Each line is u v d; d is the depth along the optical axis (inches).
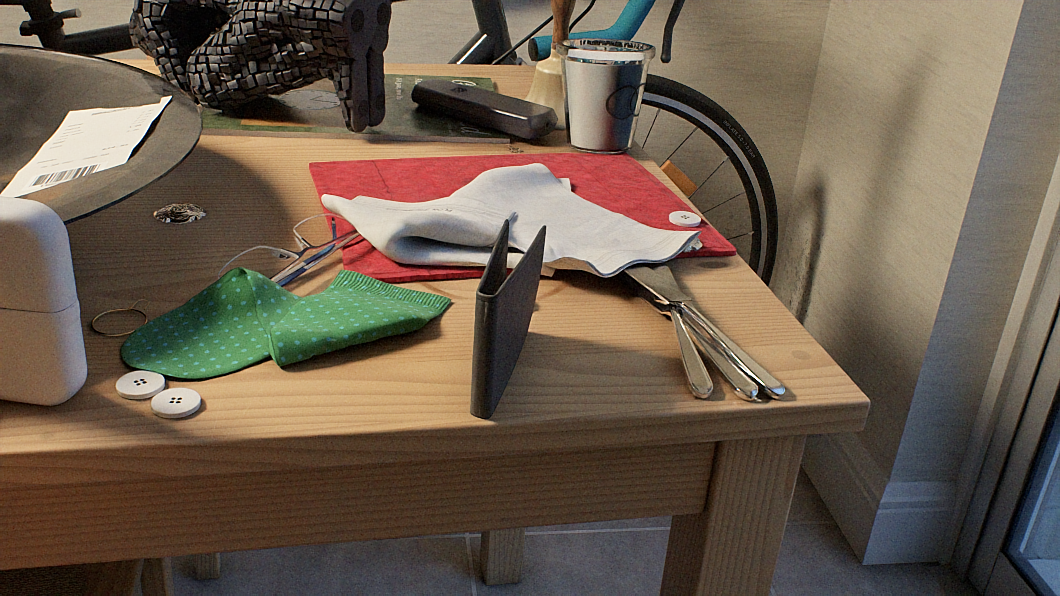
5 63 33.61
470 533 62.38
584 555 61.34
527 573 59.61
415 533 23.74
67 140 28.81
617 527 63.87
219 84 36.49
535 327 25.33
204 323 24.11
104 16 62.26
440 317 25.44
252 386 22.06
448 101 38.94
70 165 26.90
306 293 26.06
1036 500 56.49
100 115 30.37
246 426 20.73
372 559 59.72
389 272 27.09
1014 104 50.35
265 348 23.28
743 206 74.27
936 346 56.44
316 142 36.34
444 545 61.25
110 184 24.59
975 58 51.82
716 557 25.80
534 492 23.92
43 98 31.93
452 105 38.86
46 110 31.31
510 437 21.69
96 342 23.22
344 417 21.27
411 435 21.15
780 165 73.20
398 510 23.34
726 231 75.01
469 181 33.51
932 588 60.87
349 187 32.29
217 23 38.89
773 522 25.66
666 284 26.73
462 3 64.94
